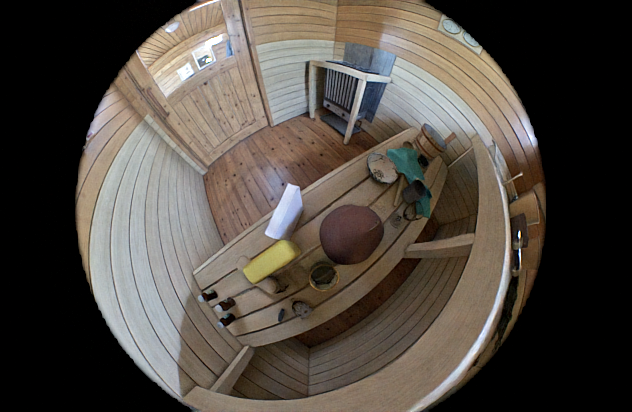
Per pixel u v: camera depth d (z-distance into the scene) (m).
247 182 1.082
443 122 0.418
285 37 0.313
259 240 0.459
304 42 0.413
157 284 0.149
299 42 0.402
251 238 0.461
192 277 0.378
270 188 1.063
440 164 0.595
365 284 0.409
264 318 0.362
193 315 0.219
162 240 0.292
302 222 0.480
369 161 0.516
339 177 0.531
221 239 0.935
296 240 0.461
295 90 0.976
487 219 0.073
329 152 1.167
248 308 0.372
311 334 0.702
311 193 0.511
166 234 0.338
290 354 0.442
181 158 0.717
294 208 0.355
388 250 0.446
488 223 0.067
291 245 0.310
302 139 1.218
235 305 0.371
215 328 0.264
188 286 0.315
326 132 1.252
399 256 0.435
